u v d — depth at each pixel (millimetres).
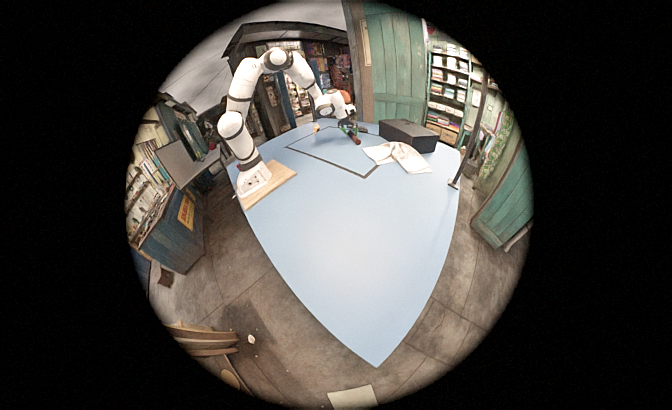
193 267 1139
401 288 268
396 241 358
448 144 2325
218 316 756
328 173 632
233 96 335
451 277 763
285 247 401
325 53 2756
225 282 1026
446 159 604
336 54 3067
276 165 750
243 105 407
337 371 475
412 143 595
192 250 1097
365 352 178
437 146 721
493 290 465
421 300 232
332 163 689
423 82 649
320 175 630
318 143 911
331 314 256
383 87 884
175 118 1618
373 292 278
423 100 765
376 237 380
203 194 2428
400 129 639
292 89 4936
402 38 434
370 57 786
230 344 545
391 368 418
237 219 1638
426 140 589
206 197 2288
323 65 3040
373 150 719
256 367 460
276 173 684
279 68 335
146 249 519
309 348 628
